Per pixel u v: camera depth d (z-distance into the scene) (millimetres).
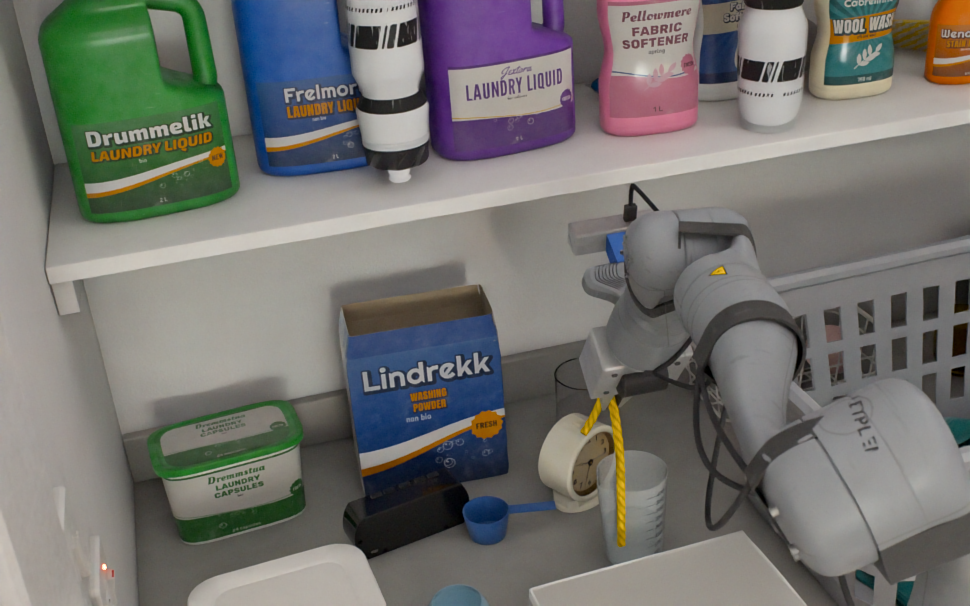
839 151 1683
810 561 676
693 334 865
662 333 1038
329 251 1529
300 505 1485
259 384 1584
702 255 940
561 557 1388
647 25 1276
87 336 1383
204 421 1484
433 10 1228
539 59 1273
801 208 1707
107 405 1453
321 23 1223
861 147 1690
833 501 657
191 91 1183
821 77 1392
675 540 1402
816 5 1371
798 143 1301
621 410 1655
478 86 1261
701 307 854
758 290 841
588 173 1248
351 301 1569
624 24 1275
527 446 1592
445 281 1596
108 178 1185
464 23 1228
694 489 1486
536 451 1581
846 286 1452
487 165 1288
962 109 1346
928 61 1427
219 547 1446
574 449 1417
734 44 1392
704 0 1367
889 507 655
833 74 1382
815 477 662
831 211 1724
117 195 1194
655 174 1267
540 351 1675
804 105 1393
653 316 1001
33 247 1086
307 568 1275
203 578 1397
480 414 1488
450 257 1582
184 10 1174
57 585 658
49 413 989
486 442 1509
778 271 1744
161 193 1207
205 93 1192
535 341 1678
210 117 1199
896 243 1783
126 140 1172
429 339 1427
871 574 1205
